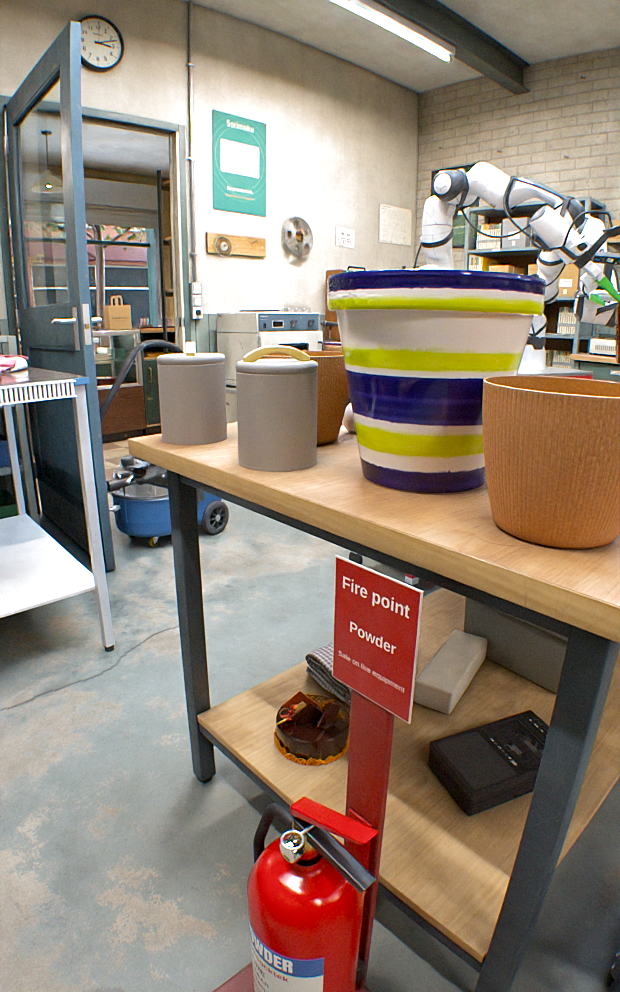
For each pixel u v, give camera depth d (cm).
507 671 132.8
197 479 86.5
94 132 507.7
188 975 83.2
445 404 64.4
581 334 357.3
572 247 156.0
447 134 415.2
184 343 339.7
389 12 261.3
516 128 373.8
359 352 67.2
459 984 81.1
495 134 386.7
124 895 97.3
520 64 350.7
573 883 98.0
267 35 321.3
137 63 275.2
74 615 199.0
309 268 392.4
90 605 206.4
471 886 78.9
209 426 97.4
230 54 309.2
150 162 627.2
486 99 383.9
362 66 375.6
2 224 254.3
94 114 268.0
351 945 61.9
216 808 118.8
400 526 59.4
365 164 403.6
